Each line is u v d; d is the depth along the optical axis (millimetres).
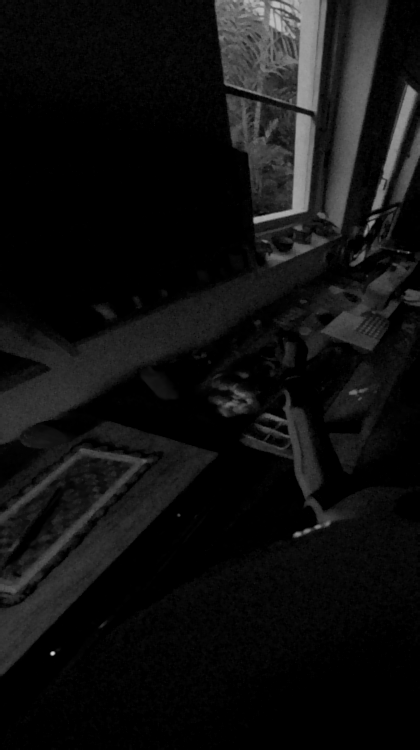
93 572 448
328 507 393
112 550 472
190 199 577
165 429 1028
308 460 471
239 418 787
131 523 505
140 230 557
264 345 1025
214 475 750
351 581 111
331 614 99
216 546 900
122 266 514
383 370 1126
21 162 371
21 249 417
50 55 345
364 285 1622
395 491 328
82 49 365
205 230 655
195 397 793
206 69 507
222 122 588
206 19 467
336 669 86
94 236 492
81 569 446
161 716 73
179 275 704
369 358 1154
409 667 91
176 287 680
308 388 582
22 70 333
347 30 917
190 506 703
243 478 1263
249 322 1090
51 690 79
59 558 448
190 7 440
